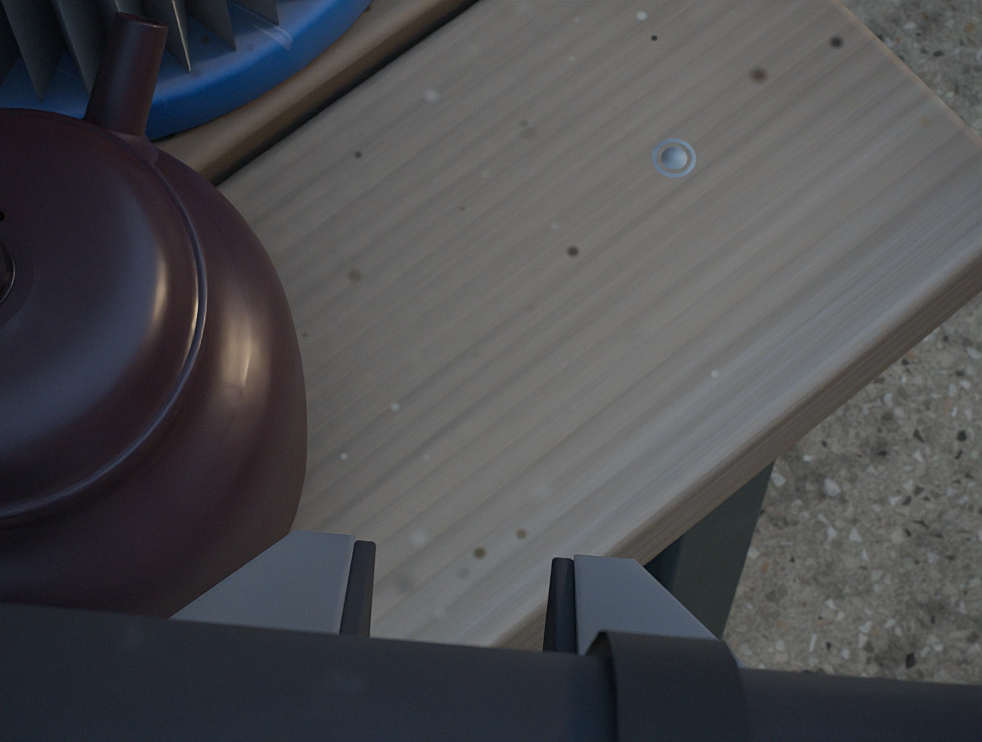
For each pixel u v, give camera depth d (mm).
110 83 325
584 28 386
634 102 380
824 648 1176
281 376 320
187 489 308
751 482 470
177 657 94
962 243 369
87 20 355
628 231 371
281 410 319
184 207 309
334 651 97
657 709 91
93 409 290
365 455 356
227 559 321
